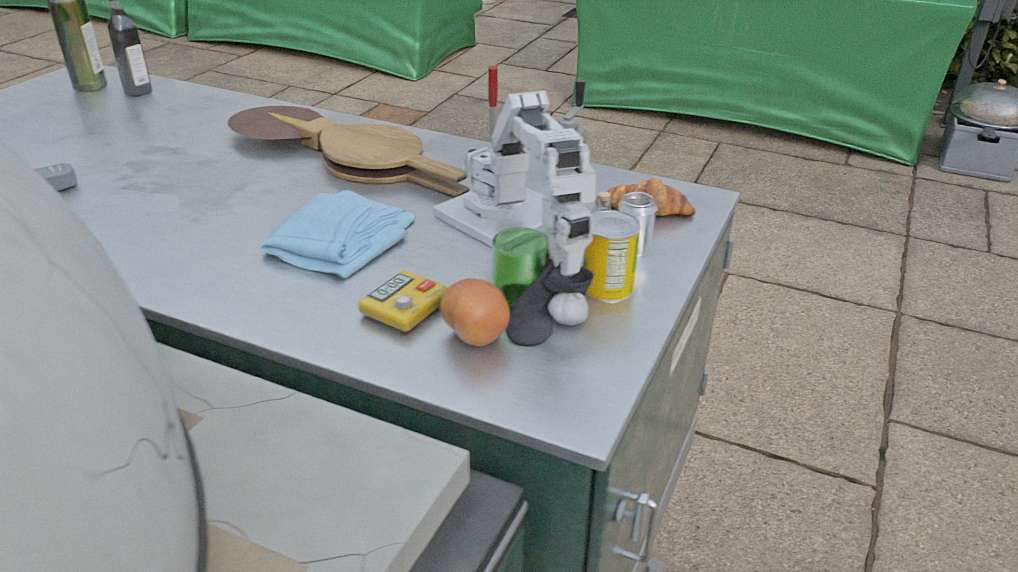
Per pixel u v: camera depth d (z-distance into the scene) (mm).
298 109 1626
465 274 1178
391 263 1201
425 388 969
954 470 2233
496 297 1008
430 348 1033
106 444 583
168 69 4869
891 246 3233
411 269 1188
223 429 911
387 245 1224
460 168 1471
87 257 700
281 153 1516
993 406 2452
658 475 1333
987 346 2698
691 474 2210
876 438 2334
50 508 509
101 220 1298
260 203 1352
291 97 4510
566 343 1045
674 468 1544
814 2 3667
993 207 3518
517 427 916
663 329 1073
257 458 875
